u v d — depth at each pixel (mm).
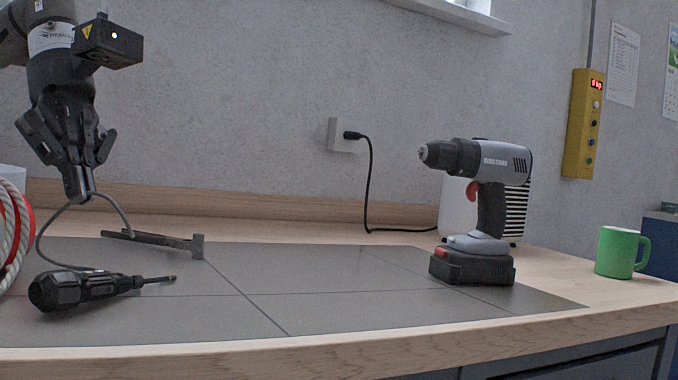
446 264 787
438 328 563
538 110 1666
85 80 555
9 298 472
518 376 724
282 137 1244
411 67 1400
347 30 1292
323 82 1278
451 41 1456
